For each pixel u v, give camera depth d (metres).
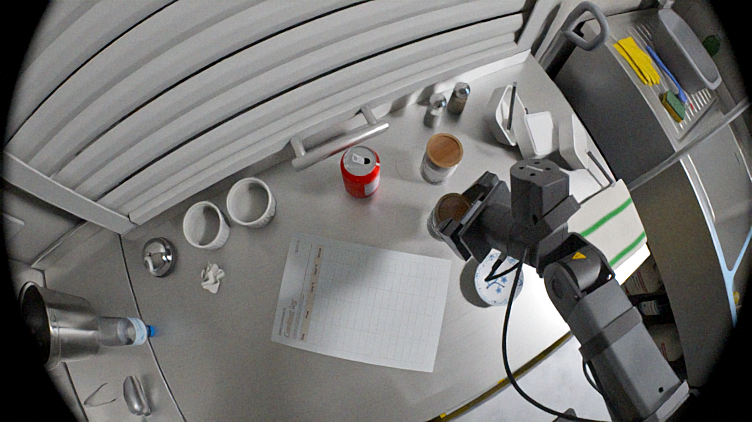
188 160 0.522
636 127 0.847
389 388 0.545
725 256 0.690
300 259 0.613
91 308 0.545
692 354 0.748
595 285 0.299
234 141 0.560
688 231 0.737
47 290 0.421
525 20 0.617
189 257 0.609
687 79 0.750
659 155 0.788
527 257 0.383
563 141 0.632
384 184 0.663
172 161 0.501
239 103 0.487
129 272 0.591
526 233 0.357
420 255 0.620
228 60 0.405
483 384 0.546
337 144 0.597
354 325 0.579
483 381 0.548
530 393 0.521
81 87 0.280
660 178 0.813
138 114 0.383
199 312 0.576
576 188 0.669
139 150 0.440
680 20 0.765
